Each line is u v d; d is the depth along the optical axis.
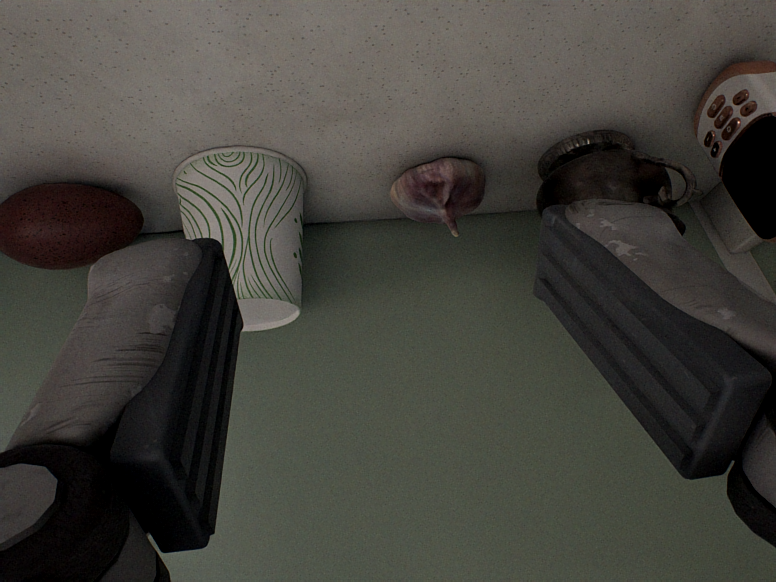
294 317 0.350
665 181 0.363
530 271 0.438
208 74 0.297
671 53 0.327
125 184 0.370
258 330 0.358
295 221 0.354
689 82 0.352
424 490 0.349
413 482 0.351
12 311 0.384
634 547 0.344
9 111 0.302
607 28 0.304
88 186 0.351
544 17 0.292
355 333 0.398
